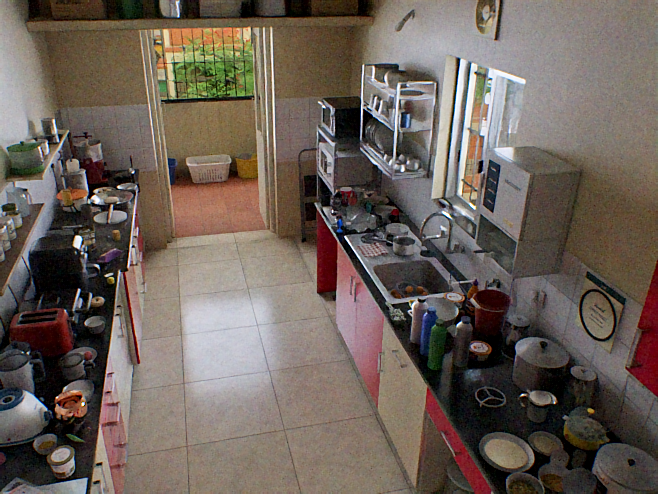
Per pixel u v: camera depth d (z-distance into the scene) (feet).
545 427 8.100
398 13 14.031
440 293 12.119
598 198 7.859
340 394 12.929
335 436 11.787
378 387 11.768
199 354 14.220
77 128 17.127
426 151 13.204
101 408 8.440
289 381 13.322
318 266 16.468
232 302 16.388
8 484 7.186
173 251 19.241
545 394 8.151
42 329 9.225
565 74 8.265
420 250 13.072
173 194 23.922
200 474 10.904
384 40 15.135
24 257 11.742
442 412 8.669
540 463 7.518
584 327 8.338
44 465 7.457
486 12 10.079
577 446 7.702
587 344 8.367
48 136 13.447
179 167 25.747
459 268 12.163
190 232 20.589
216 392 12.973
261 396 12.860
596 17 7.551
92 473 7.365
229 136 25.658
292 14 16.251
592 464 7.507
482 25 10.266
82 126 17.134
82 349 9.617
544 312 9.329
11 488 7.132
